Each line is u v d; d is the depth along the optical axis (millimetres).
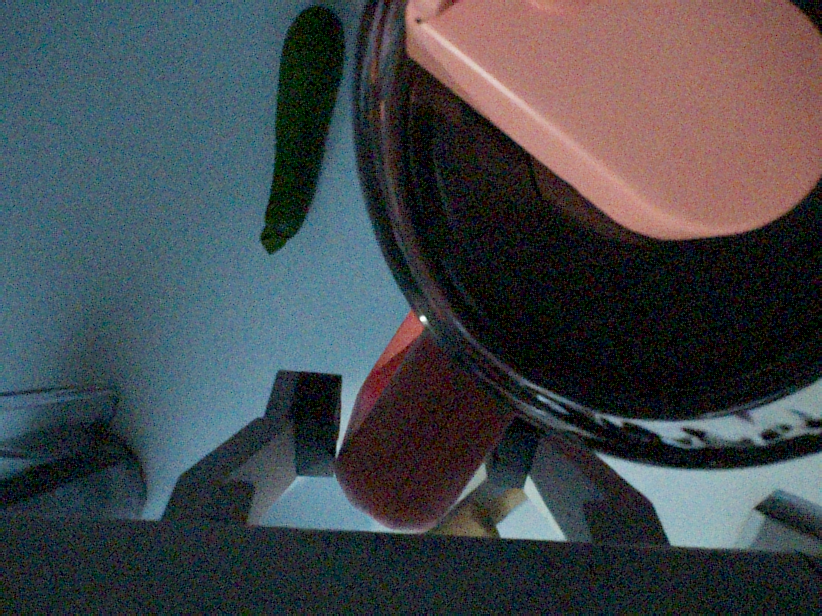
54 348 494
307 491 504
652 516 98
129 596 70
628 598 76
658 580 79
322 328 494
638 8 67
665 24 68
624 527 95
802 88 68
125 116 480
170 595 71
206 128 481
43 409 497
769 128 69
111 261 488
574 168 74
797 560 85
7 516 79
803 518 510
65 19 473
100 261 488
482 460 108
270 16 474
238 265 489
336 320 493
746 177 69
